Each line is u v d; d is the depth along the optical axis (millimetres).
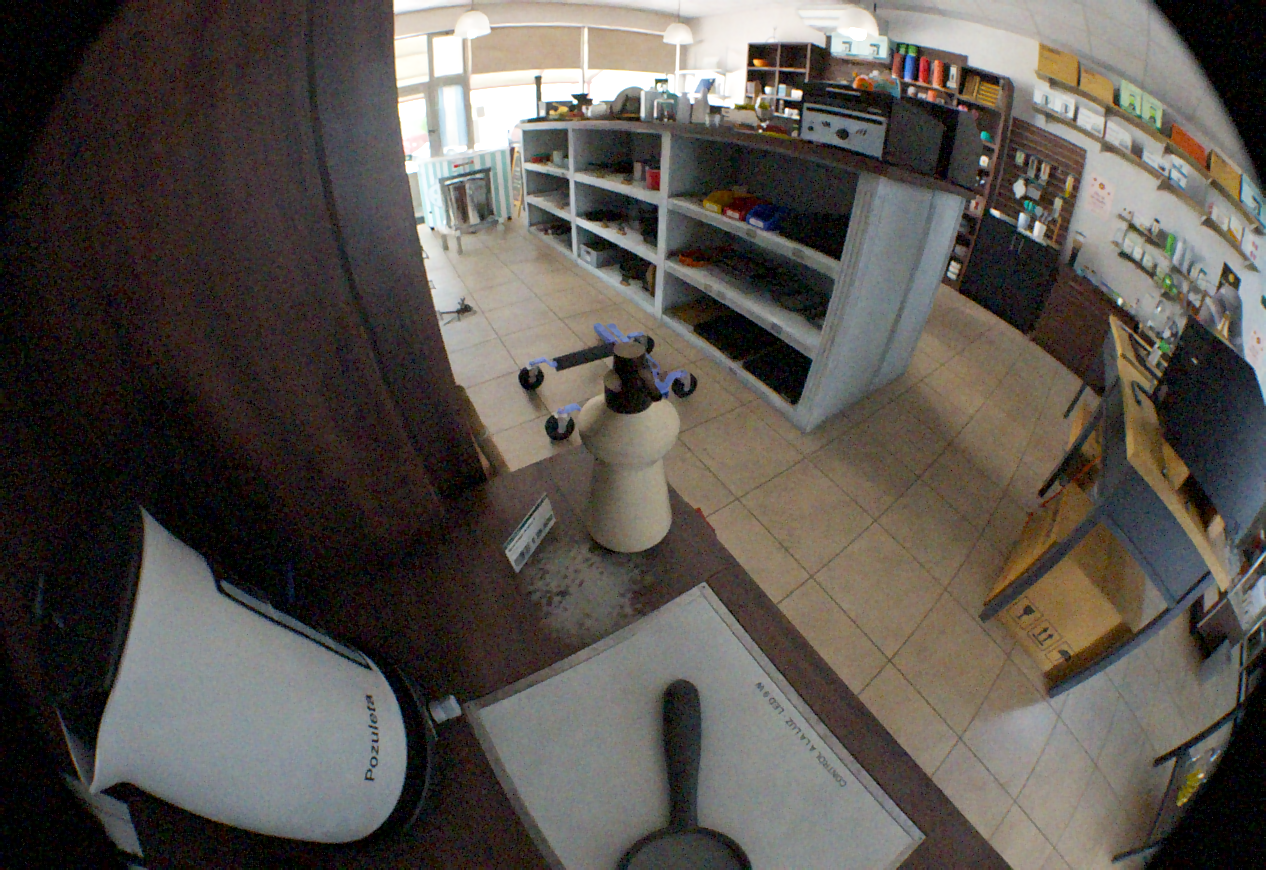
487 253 3485
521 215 4559
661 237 2118
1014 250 2661
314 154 133
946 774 686
